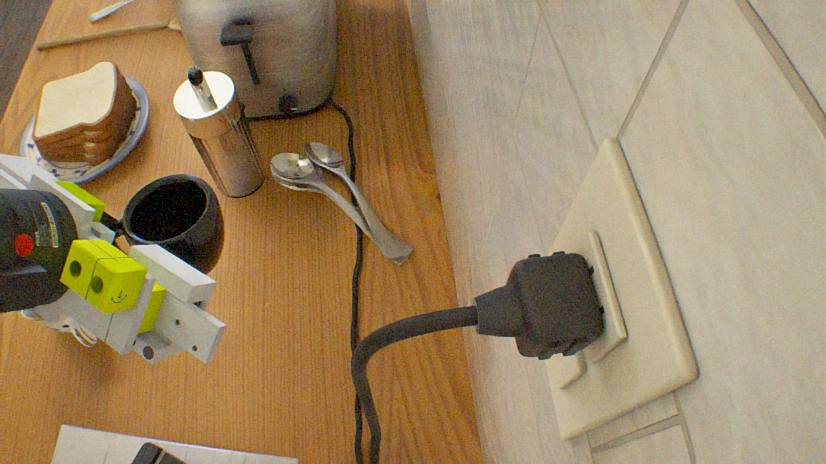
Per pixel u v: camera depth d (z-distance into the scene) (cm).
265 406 48.5
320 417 48.1
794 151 7.8
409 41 73.1
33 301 19.9
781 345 8.5
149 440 45.3
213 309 53.2
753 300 9.3
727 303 10.2
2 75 196.7
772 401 8.8
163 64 71.0
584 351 17.6
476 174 37.1
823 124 7.1
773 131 8.3
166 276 24.2
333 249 56.9
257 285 54.6
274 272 55.4
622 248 14.0
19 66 199.2
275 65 57.1
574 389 18.9
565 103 18.5
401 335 15.5
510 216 28.5
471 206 40.5
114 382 49.0
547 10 19.0
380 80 69.2
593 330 14.6
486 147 32.8
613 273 14.8
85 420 46.9
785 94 7.9
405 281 55.2
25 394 47.8
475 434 47.6
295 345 51.6
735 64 9.1
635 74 13.1
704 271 10.9
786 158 8.1
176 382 49.3
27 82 69.8
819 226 7.4
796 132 7.7
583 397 18.0
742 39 8.7
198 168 61.9
